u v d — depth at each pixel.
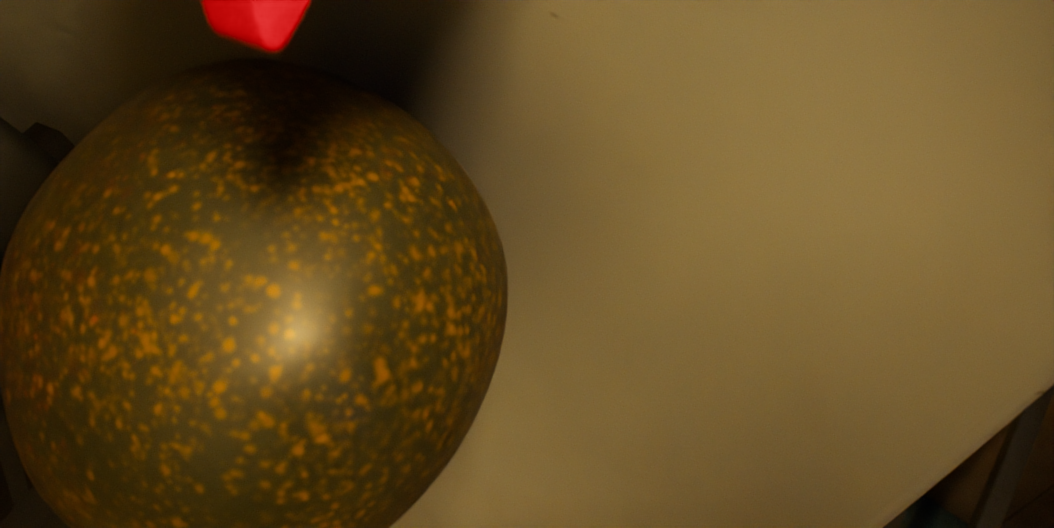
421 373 0.136
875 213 0.146
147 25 0.201
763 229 0.158
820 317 0.163
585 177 0.170
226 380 0.127
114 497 0.136
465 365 0.142
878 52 0.131
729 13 0.139
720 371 0.182
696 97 0.150
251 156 0.136
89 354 0.133
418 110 0.179
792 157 0.148
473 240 0.146
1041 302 0.141
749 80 0.143
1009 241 0.138
